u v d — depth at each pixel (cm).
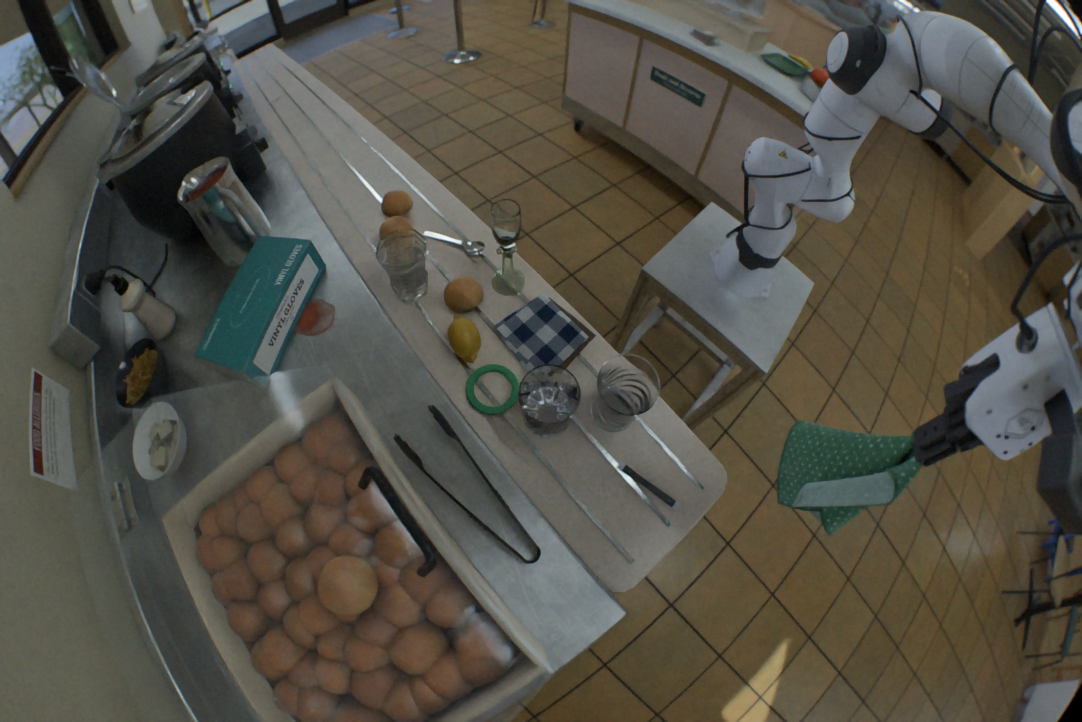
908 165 263.1
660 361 155.3
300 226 67.7
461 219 75.6
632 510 52.2
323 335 57.0
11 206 24.3
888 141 281.4
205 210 50.5
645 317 164.0
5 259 23.1
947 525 112.6
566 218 188.6
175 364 54.4
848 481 27.8
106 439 38.8
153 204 52.9
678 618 111.7
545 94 246.9
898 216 214.5
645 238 184.0
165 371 50.8
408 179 81.6
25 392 24.6
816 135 47.9
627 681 102.0
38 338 30.7
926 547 110.0
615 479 54.2
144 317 50.5
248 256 55.8
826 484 30.4
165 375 50.7
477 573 40.8
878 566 110.9
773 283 90.9
